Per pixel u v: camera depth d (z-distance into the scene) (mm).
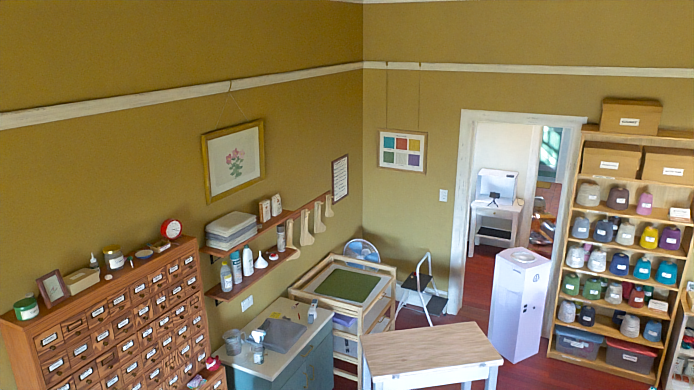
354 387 4016
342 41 4204
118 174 2348
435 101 4432
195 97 2731
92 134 2195
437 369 3125
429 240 4902
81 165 2168
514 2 3895
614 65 3722
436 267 4961
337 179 4485
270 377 2980
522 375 4146
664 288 3750
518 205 5992
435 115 4473
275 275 3768
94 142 2209
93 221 2263
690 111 3598
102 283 2180
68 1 2013
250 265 3232
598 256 3920
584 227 3896
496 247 6551
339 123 4376
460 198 4601
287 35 3450
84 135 2160
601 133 3600
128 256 2386
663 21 3506
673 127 3675
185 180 2754
